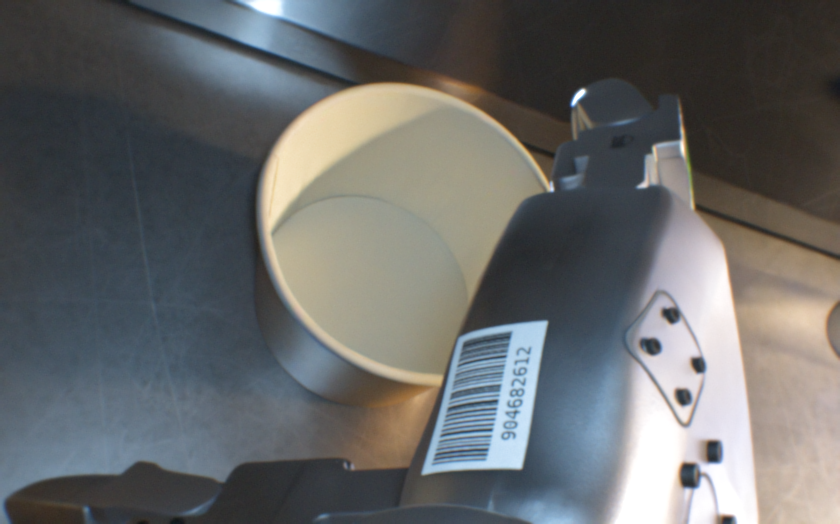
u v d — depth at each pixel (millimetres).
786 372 504
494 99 474
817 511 482
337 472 187
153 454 398
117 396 402
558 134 488
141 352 411
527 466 148
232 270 435
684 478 156
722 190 504
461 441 156
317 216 447
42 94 436
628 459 149
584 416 151
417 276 451
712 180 498
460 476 151
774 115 499
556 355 158
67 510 200
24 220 415
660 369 159
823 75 502
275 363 426
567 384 155
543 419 153
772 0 494
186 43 466
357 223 451
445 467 154
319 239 443
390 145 429
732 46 492
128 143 441
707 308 178
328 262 441
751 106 497
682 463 157
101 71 448
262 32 462
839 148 507
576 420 151
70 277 413
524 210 194
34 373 395
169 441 402
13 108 430
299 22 454
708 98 492
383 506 174
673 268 173
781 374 503
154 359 411
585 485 146
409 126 419
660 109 237
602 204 186
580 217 184
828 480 490
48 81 439
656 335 161
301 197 438
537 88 476
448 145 425
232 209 445
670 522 152
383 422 432
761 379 498
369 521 143
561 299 165
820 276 532
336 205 451
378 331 437
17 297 404
